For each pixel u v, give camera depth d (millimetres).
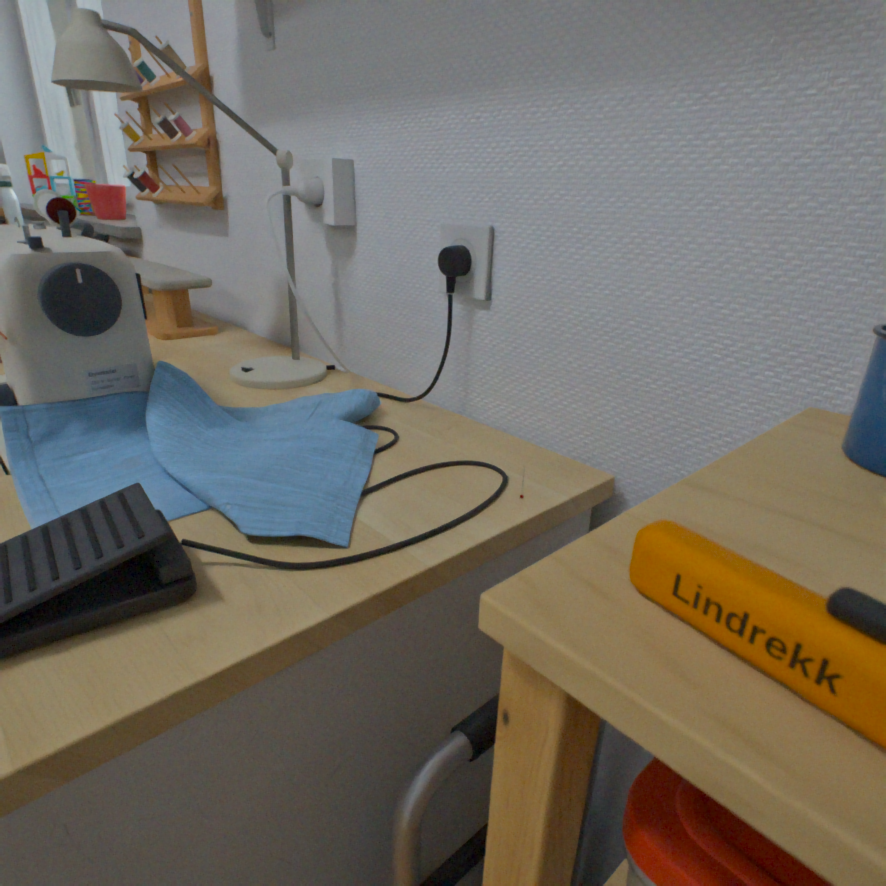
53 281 537
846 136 421
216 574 440
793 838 159
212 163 1127
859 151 418
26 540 405
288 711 417
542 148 605
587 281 604
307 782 455
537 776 255
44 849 323
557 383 665
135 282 614
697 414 553
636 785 276
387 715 497
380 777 519
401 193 778
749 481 336
